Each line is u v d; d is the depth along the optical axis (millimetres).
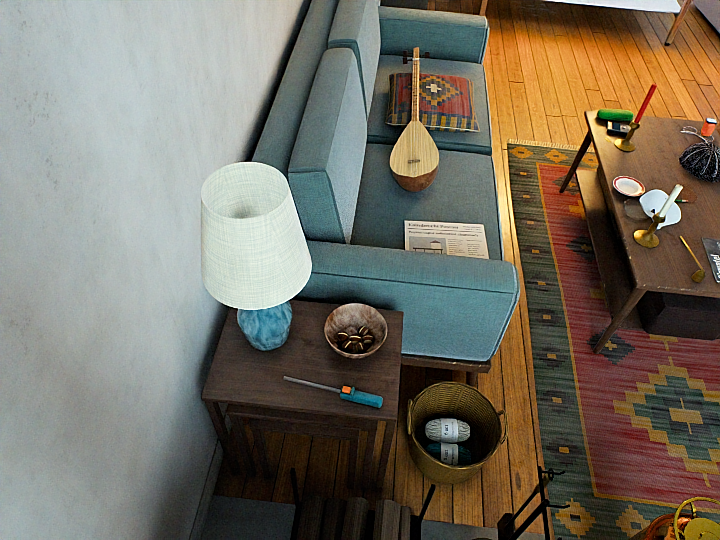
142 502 1193
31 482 779
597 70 3670
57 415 828
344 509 1644
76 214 822
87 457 932
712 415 2011
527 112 3296
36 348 759
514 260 2490
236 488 1767
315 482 1791
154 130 1060
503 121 3221
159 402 1231
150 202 1075
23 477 760
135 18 940
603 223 2434
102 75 854
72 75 776
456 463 1780
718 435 1959
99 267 906
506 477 1830
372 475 1814
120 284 986
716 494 1819
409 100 2304
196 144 1294
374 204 2037
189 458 1490
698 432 1963
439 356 1866
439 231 1947
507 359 2135
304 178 1538
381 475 1665
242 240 1084
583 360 2143
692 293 1810
